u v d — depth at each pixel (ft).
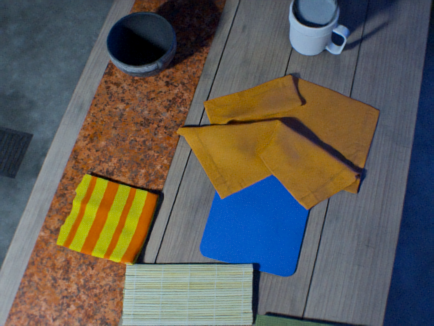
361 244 3.437
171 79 3.943
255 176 3.619
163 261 3.438
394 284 6.095
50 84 7.264
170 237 3.497
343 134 3.726
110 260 3.446
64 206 3.596
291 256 3.414
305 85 3.884
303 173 3.606
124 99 3.893
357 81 3.893
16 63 7.419
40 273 3.426
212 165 3.668
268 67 3.960
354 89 3.868
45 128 7.009
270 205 3.547
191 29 4.107
